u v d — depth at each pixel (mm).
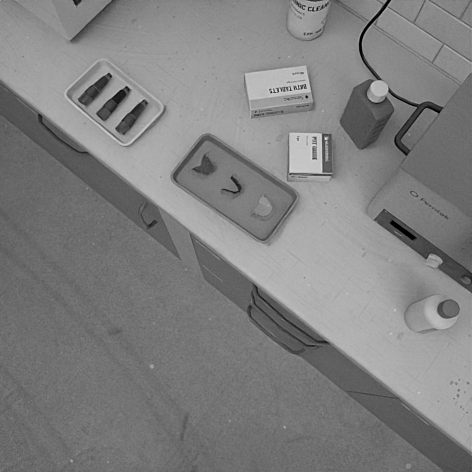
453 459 1309
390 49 1128
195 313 1893
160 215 1301
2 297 1900
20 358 1845
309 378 1838
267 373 1841
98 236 1963
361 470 1762
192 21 1141
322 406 1814
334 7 1154
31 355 1848
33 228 1968
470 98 814
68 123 1075
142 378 1832
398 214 913
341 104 1092
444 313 832
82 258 1940
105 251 1948
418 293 991
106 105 1058
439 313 847
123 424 1792
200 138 1047
